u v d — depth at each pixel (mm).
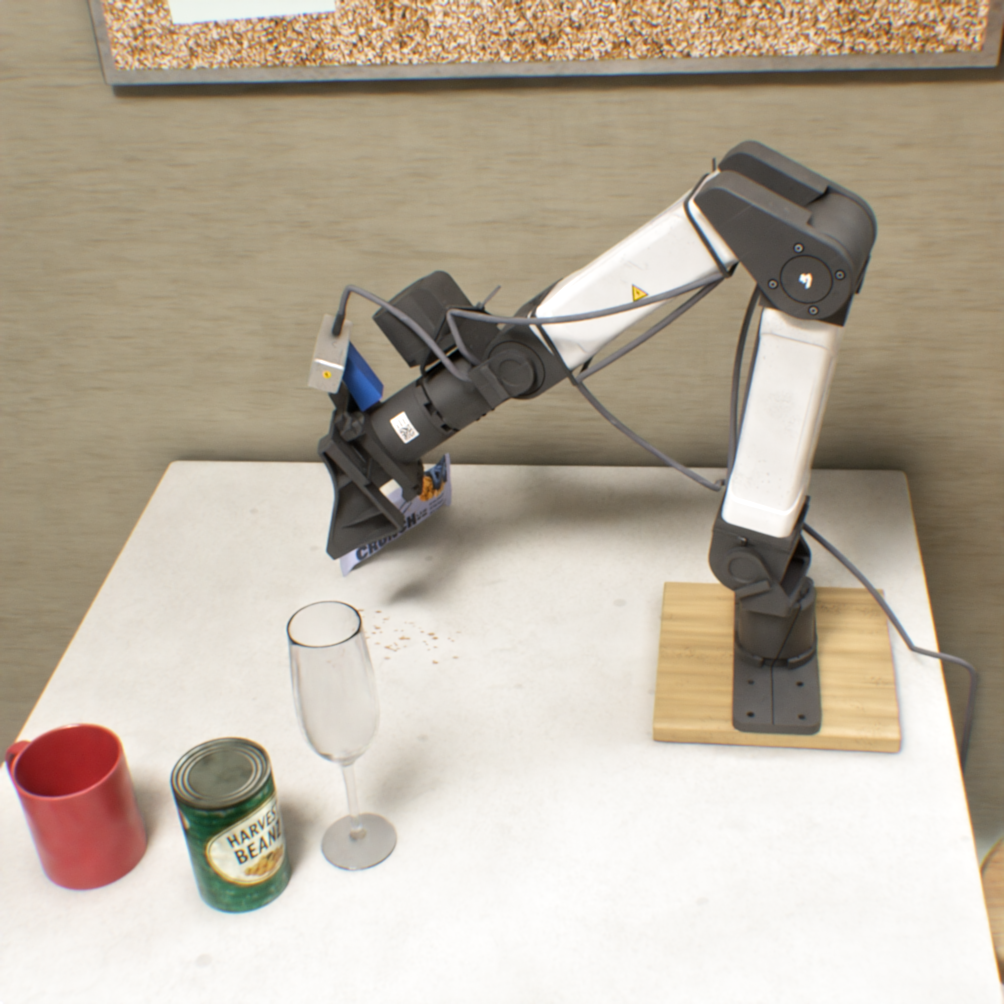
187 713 1290
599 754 1219
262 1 1326
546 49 1322
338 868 1133
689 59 1314
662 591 1393
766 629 1232
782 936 1056
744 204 1020
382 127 1403
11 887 1137
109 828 1108
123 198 1475
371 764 1225
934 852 1112
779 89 1340
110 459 1657
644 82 1350
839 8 1274
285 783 1212
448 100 1381
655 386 1526
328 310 1520
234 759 1082
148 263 1513
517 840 1146
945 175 1367
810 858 1114
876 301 1445
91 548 1733
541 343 1159
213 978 1055
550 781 1197
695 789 1180
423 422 1237
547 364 1168
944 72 1315
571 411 1554
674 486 1537
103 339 1570
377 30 1330
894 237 1406
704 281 1069
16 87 1422
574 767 1208
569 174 1408
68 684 1332
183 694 1311
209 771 1073
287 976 1053
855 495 1504
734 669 1254
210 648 1362
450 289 1210
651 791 1181
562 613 1374
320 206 1456
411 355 1220
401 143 1410
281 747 1248
